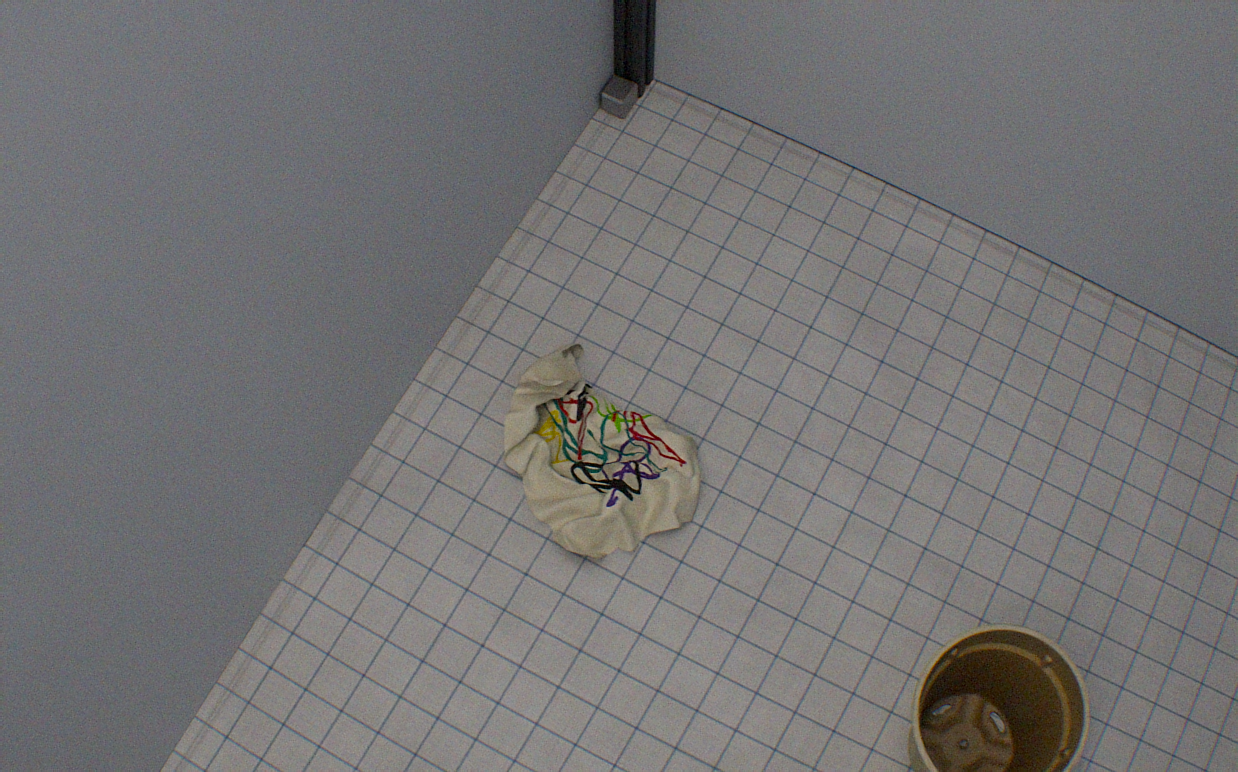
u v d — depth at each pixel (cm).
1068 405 79.3
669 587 75.0
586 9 78.5
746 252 84.3
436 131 67.5
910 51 74.8
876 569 75.2
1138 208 74.8
